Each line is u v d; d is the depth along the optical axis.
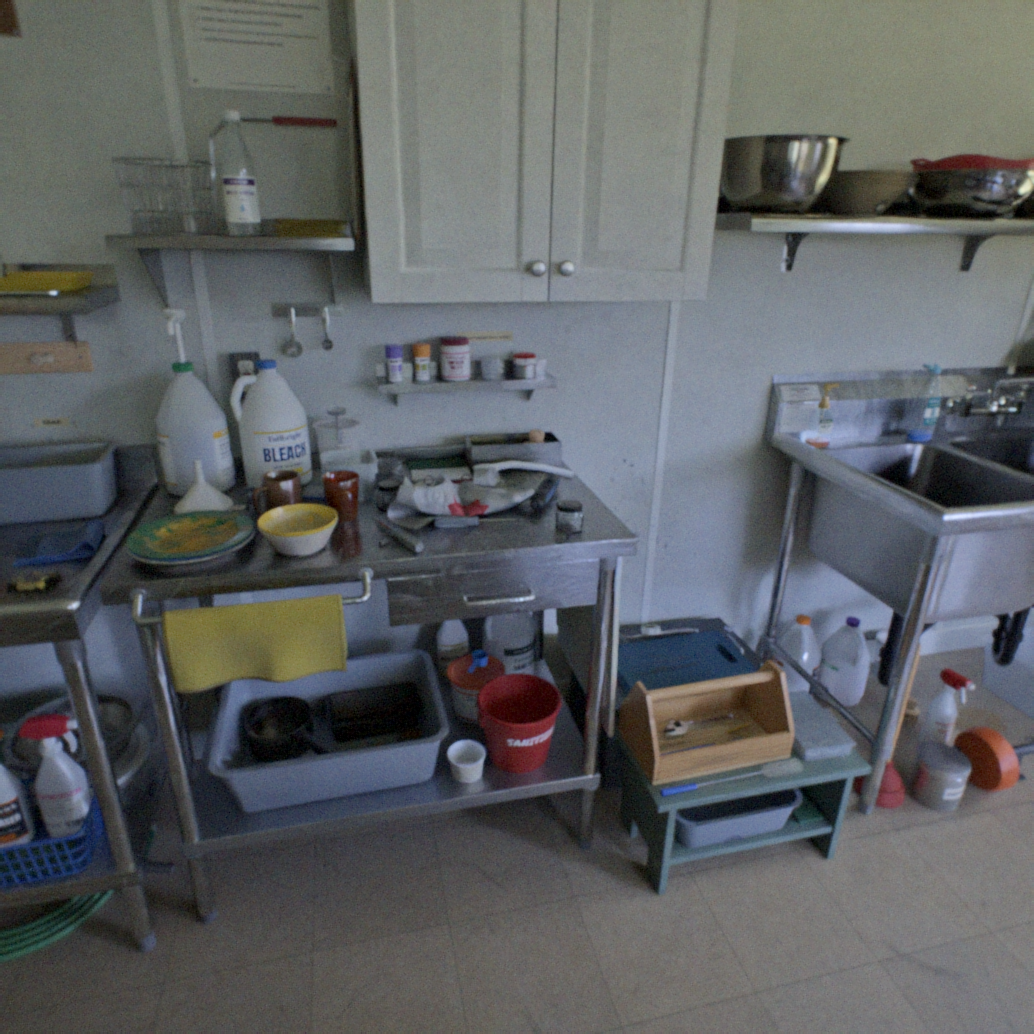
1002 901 1.703
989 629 2.727
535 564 1.431
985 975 1.532
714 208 1.551
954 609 1.728
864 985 1.508
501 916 1.644
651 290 1.586
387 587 1.380
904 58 1.848
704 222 1.557
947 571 1.677
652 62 1.413
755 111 1.807
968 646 2.734
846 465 1.833
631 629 2.250
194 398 1.582
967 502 2.025
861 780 2.011
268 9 1.488
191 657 1.248
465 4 1.301
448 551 1.391
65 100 1.467
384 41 1.291
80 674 1.276
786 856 1.815
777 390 2.099
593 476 2.085
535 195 1.452
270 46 1.513
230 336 1.709
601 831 1.880
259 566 1.317
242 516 1.462
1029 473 2.281
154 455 1.769
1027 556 1.719
